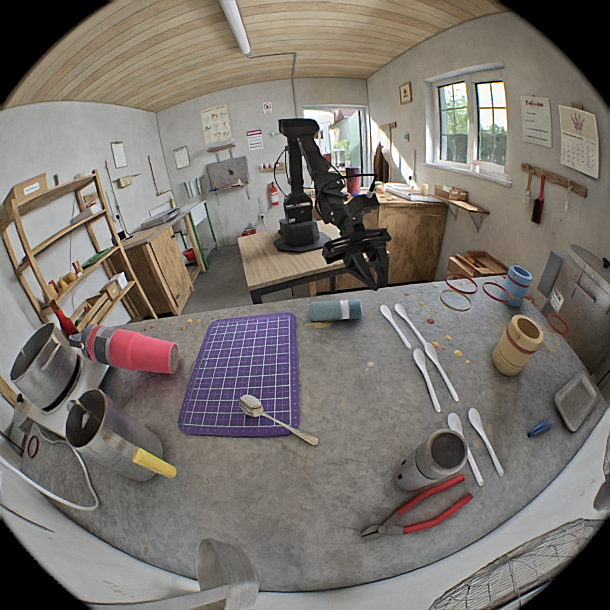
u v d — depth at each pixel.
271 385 0.378
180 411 0.340
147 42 0.398
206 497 0.226
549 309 0.465
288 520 0.204
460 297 0.522
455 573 0.069
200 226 3.164
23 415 0.270
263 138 2.460
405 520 0.182
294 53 1.185
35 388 0.202
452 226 1.512
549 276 0.484
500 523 0.122
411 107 1.411
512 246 0.940
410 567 0.123
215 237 3.318
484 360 0.356
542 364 0.304
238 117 2.208
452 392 0.317
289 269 0.647
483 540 0.110
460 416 0.283
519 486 0.153
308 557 0.159
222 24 0.524
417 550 0.141
